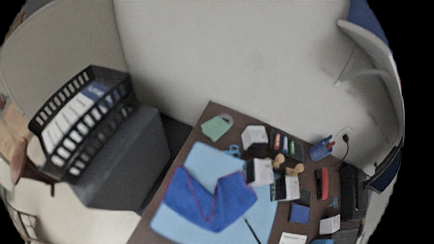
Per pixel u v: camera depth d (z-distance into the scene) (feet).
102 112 0.835
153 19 1.324
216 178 1.250
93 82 1.202
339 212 0.783
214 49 1.371
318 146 1.301
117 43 1.753
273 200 1.037
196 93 2.043
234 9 0.930
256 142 1.322
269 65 1.205
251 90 1.555
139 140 1.129
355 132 0.942
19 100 0.477
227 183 1.199
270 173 1.065
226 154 1.433
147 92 2.624
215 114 1.826
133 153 1.098
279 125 1.719
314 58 0.860
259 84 1.437
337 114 1.042
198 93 2.024
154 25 1.393
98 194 0.739
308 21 0.648
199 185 1.157
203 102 2.125
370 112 0.604
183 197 1.084
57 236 1.276
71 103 0.967
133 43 1.758
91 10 0.970
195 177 1.246
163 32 1.438
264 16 0.855
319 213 0.888
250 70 1.365
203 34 1.279
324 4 0.405
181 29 1.325
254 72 1.358
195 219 0.948
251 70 1.359
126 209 1.252
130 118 1.187
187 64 1.697
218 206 1.014
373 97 0.482
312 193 1.087
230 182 1.211
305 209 0.938
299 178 1.240
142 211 1.647
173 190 1.132
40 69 0.696
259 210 1.030
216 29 1.174
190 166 1.318
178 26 1.305
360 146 0.951
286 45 0.951
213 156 1.409
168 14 1.214
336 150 1.357
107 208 0.876
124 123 1.143
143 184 1.539
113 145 0.984
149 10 1.230
